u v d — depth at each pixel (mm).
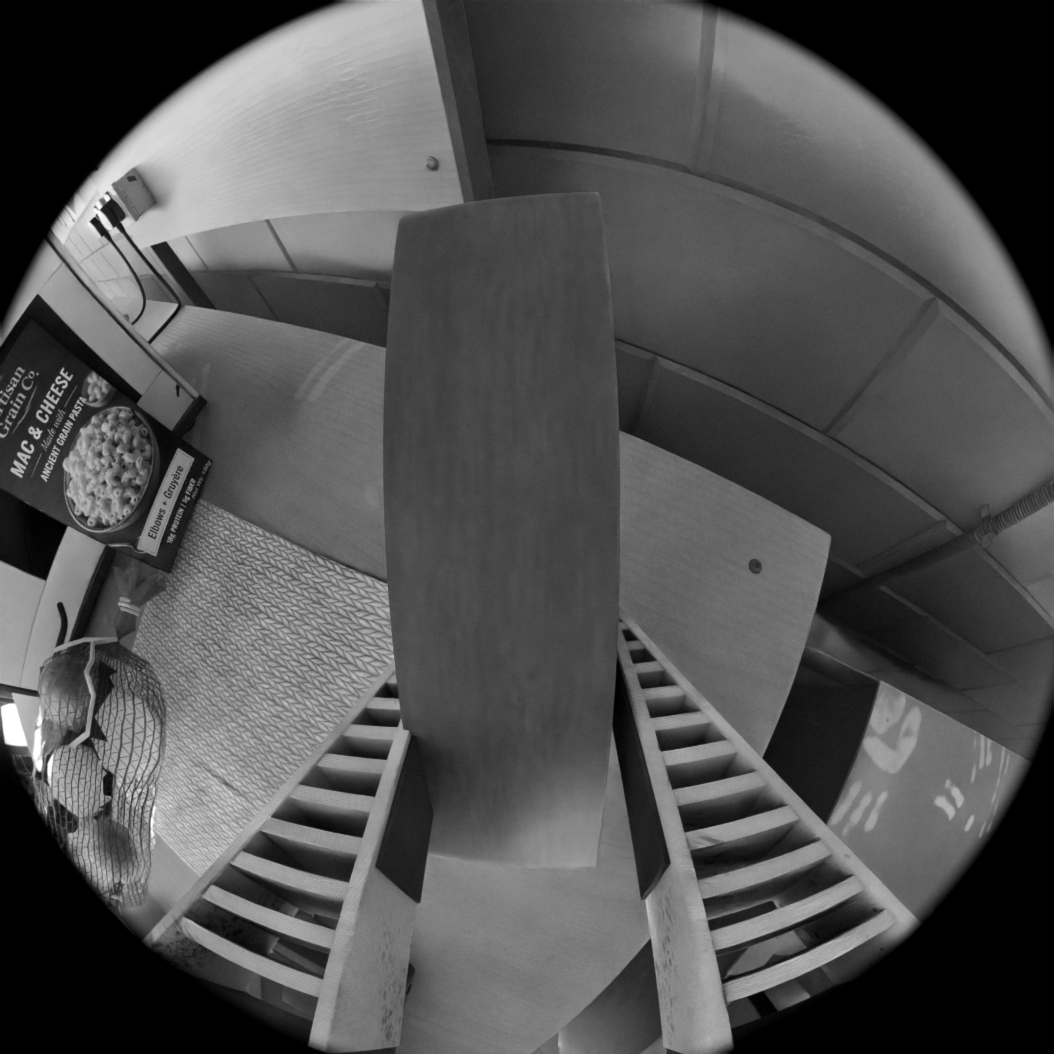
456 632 66
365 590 229
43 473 128
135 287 920
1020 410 137
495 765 67
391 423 64
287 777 190
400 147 174
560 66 146
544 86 166
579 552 62
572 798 66
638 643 90
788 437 363
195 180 230
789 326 258
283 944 115
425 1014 123
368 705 76
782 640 200
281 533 253
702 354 341
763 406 353
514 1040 111
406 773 61
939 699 602
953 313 143
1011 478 181
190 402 285
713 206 206
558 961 142
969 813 162
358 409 284
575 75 150
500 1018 122
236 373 326
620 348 395
